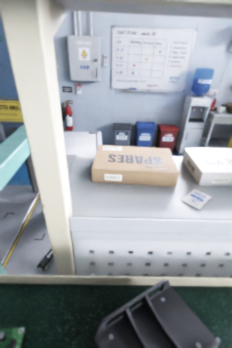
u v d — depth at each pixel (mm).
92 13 2715
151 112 3445
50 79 220
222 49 2958
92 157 576
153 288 264
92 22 2768
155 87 3216
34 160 267
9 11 183
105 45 2914
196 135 3297
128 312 246
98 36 2854
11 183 2621
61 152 276
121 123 3388
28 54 201
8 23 188
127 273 422
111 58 3003
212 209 408
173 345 231
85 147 1642
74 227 340
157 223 336
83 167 527
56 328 285
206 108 3113
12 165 718
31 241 851
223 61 3042
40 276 326
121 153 520
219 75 3145
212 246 377
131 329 244
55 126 244
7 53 2985
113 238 356
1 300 313
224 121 3057
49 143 254
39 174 279
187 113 3140
